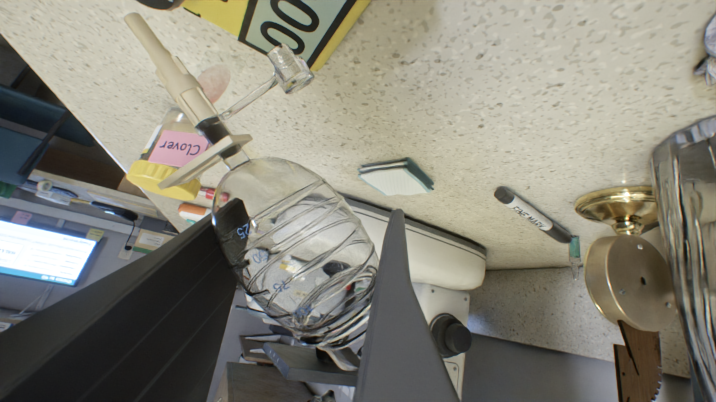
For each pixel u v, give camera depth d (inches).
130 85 8.61
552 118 6.60
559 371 16.96
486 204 11.60
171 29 6.31
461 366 16.54
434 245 14.75
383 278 2.44
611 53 4.94
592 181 8.65
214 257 3.48
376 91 6.87
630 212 8.68
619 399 7.31
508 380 19.48
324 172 11.73
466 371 22.69
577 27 4.66
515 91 6.09
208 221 3.40
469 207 12.20
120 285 2.64
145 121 10.58
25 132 77.09
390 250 2.72
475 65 5.68
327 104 7.67
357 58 6.08
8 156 45.10
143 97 9.09
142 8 5.94
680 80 5.16
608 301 7.96
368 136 8.71
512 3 4.51
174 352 3.09
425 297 16.72
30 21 6.92
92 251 72.81
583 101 5.99
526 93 6.08
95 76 8.53
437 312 16.70
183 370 3.23
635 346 7.85
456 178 10.08
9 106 51.77
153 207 61.39
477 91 6.28
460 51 5.46
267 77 7.15
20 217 69.47
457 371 16.35
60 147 79.01
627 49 4.83
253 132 9.81
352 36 5.61
